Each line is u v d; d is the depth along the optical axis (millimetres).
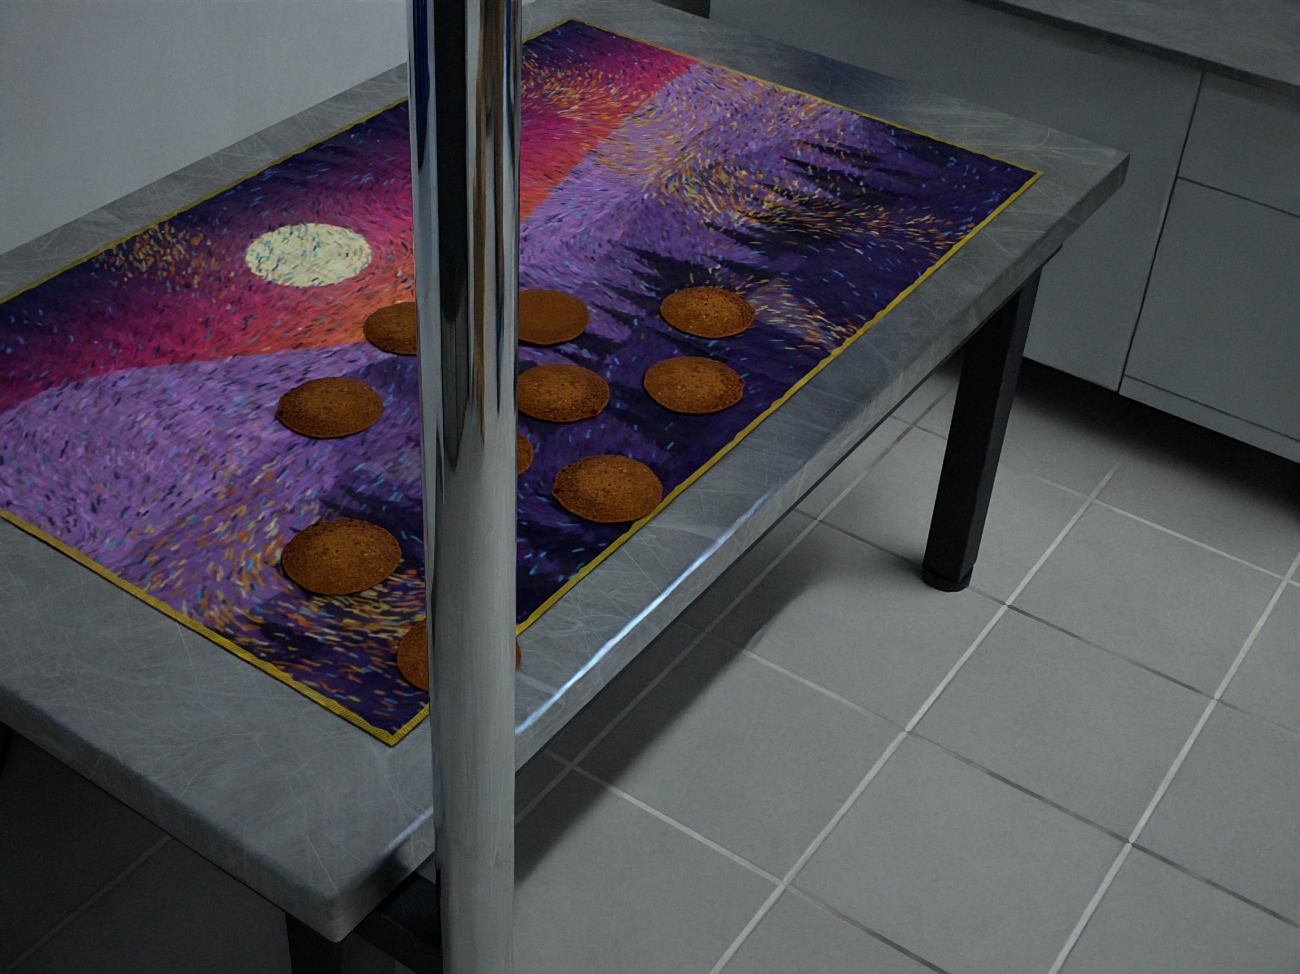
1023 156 1362
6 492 951
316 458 992
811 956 1277
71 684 837
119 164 1316
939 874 1346
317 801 787
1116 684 1531
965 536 1574
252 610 886
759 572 1628
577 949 1270
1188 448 1831
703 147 1340
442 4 498
